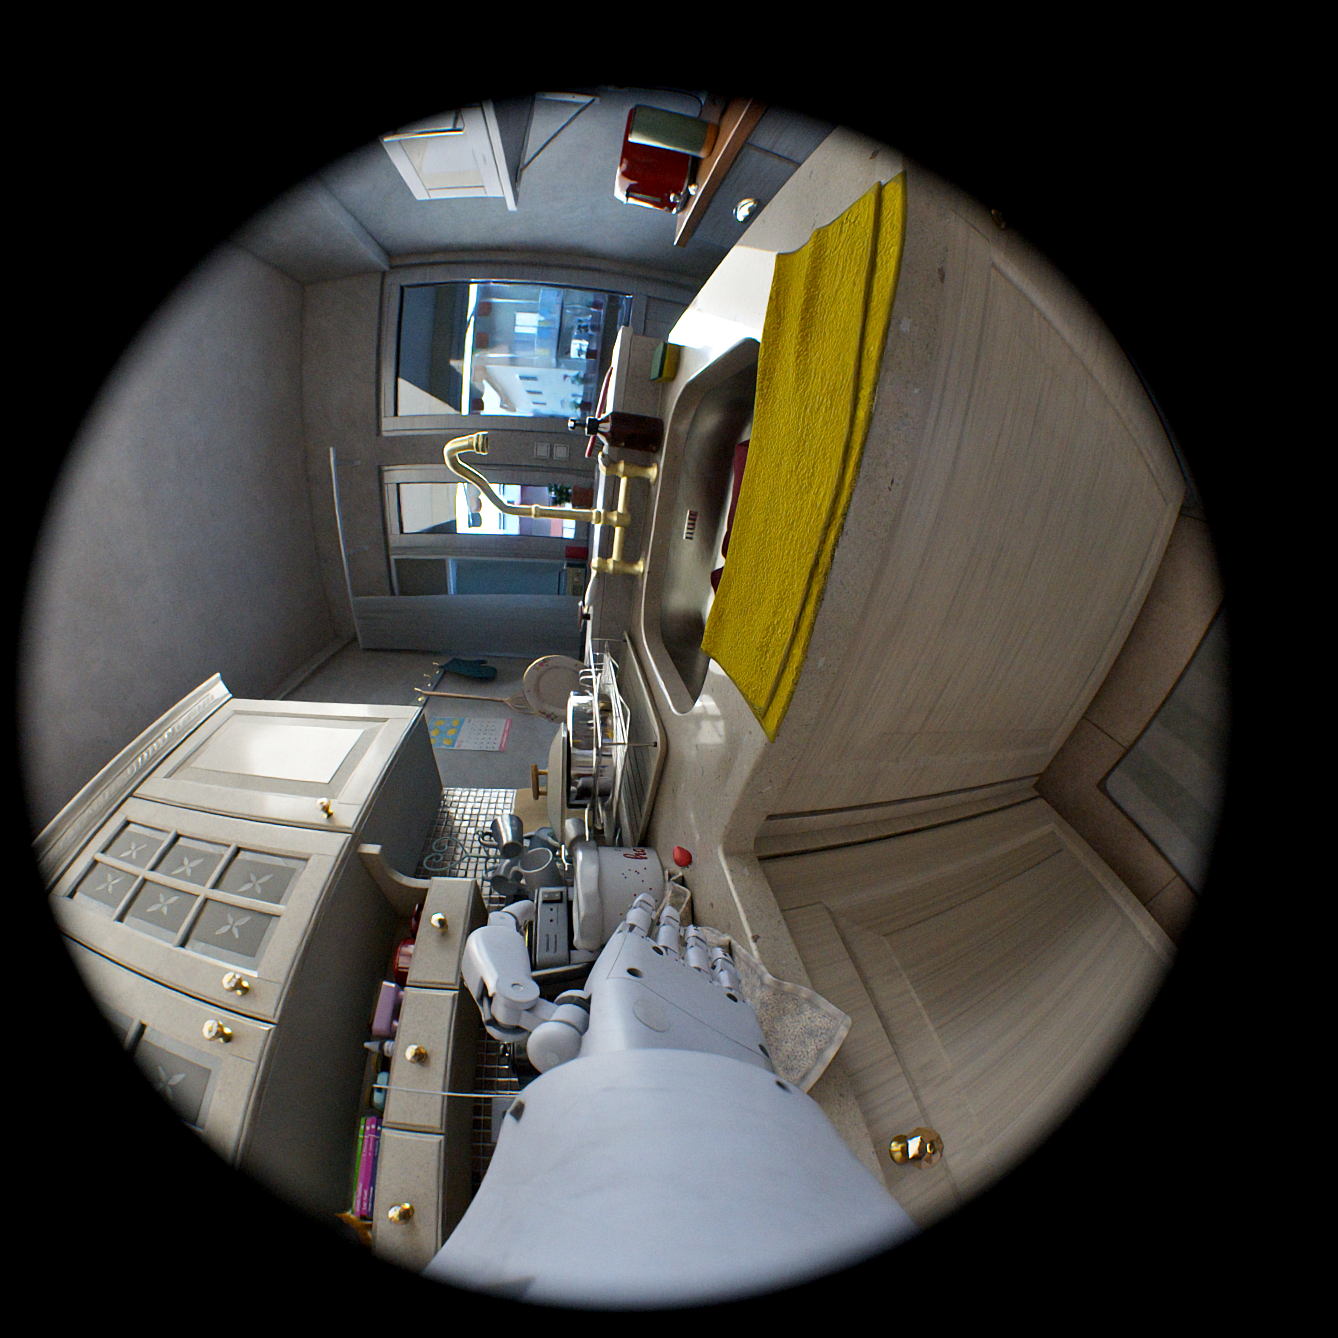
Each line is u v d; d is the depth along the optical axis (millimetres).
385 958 628
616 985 100
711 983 136
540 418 1543
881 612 252
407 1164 252
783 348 213
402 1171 241
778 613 252
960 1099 148
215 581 995
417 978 493
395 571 1826
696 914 390
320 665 1617
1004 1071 154
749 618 296
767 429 251
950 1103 149
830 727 313
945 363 150
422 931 566
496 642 1894
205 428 750
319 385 1208
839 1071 174
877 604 248
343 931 496
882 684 303
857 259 120
